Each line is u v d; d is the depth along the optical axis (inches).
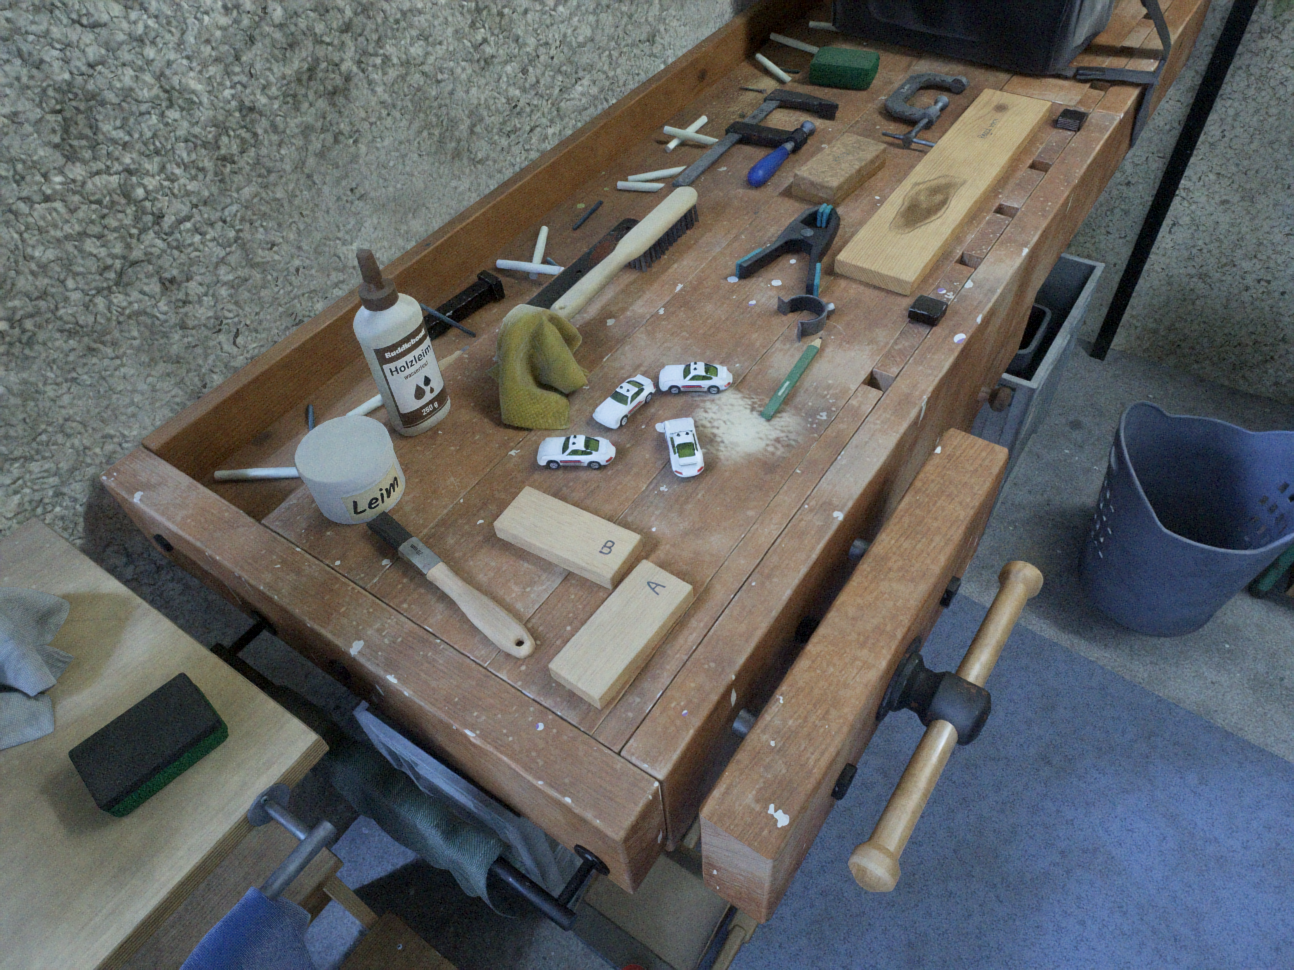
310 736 25.64
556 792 24.08
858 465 31.15
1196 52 64.59
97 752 24.45
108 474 33.29
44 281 29.40
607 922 52.95
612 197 48.24
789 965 51.05
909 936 51.64
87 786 23.84
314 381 39.03
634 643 26.17
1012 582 30.95
